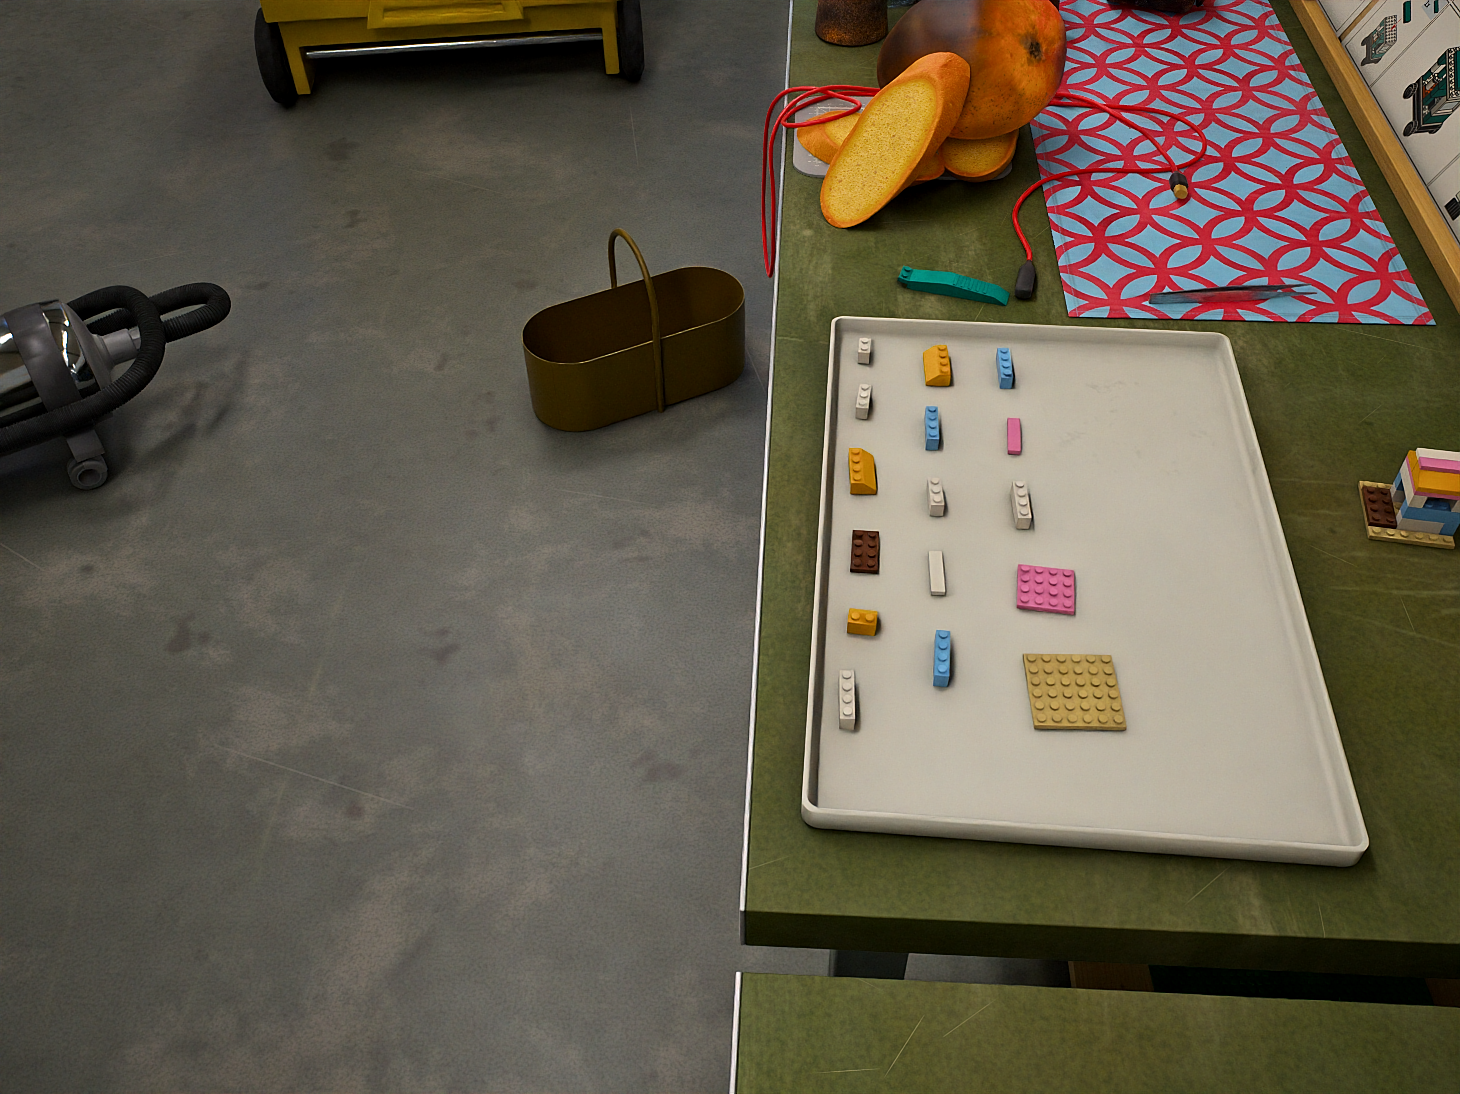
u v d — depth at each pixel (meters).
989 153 1.047
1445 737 0.681
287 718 1.757
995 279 0.967
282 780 1.689
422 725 1.746
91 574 1.945
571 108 2.894
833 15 1.214
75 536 2.001
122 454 2.128
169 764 1.709
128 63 3.076
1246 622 0.733
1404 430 0.846
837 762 0.673
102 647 1.848
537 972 1.503
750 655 1.819
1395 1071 0.563
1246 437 0.829
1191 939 0.614
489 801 1.662
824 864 0.636
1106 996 0.588
